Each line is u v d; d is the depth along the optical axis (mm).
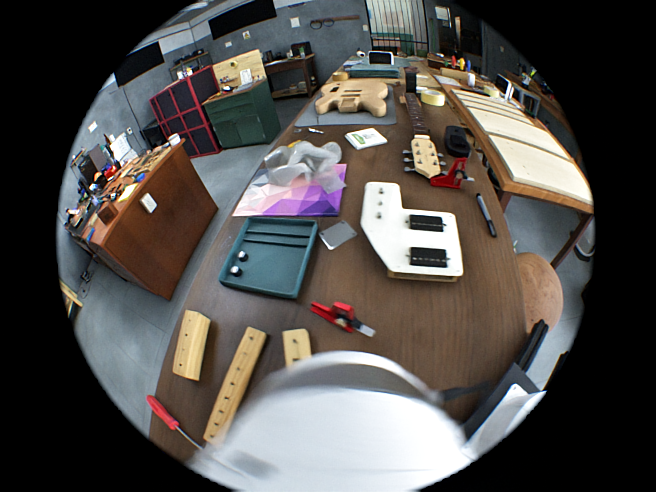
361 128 759
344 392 50
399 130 722
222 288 438
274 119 2607
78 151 1458
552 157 535
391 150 645
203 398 294
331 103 888
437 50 2611
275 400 52
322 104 854
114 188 1254
